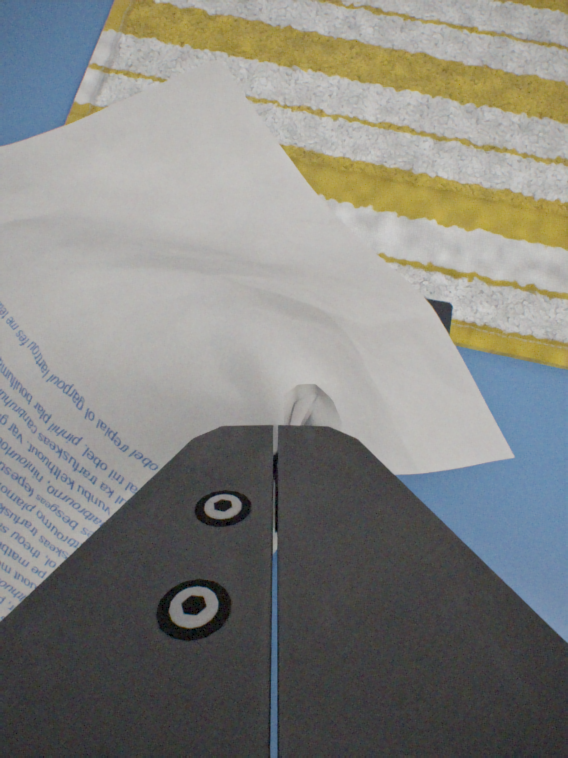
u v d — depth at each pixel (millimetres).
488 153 221
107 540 65
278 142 220
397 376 135
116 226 179
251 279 139
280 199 207
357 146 220
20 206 182
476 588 58
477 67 233
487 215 213
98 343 123
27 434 130
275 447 98
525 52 236
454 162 219
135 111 220
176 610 54
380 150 220
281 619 54
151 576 59
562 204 216
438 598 57
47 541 136
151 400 117
